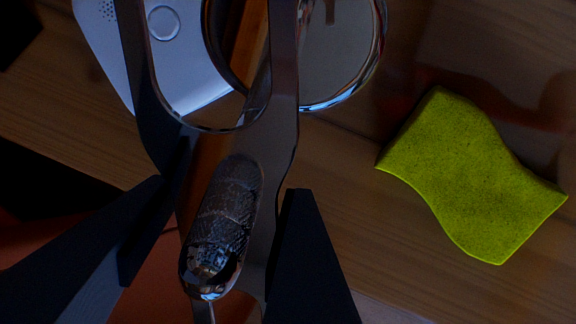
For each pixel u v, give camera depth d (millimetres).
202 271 105
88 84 433
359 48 219
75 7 386
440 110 364
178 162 117
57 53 432
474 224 378
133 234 110
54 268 95
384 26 215
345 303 90
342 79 227
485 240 379
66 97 439
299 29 209
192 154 116
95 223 110
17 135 455
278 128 110
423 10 376
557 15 362
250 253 129
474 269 413
